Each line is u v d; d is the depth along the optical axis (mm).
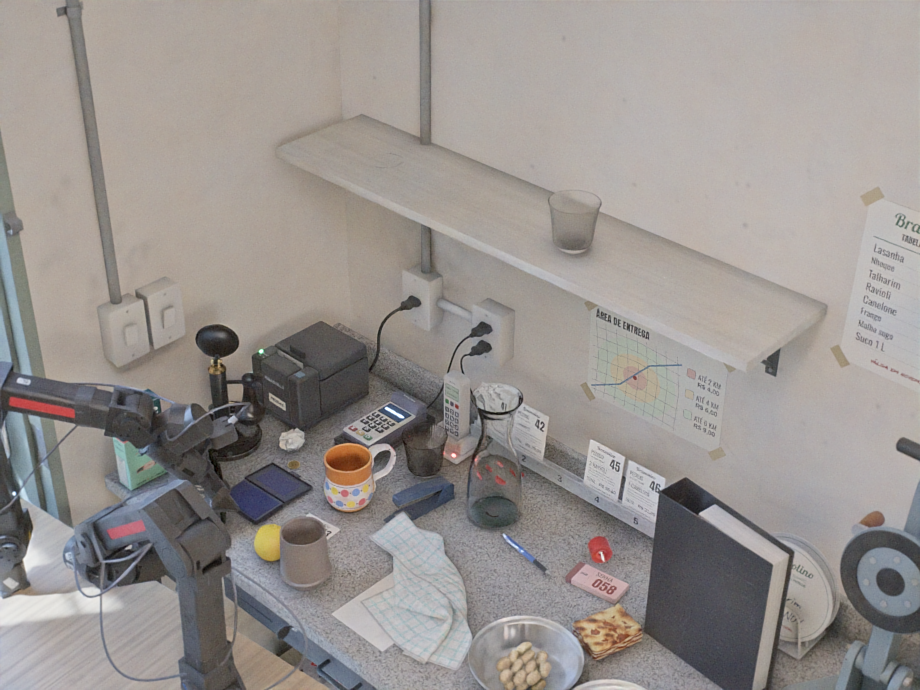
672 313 2188
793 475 2409
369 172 2595
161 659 2324
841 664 2303
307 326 3035
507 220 2441
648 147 2342
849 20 1994
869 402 2236
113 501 2803
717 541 2134
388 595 2427
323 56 2765
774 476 2440
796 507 2433
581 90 2394
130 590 2461
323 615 2387
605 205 2461
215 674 2115
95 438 2703
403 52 2665
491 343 2756
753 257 2281
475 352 2744
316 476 2705
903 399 2188
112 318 2561
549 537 2561
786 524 2466
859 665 2127
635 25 2259
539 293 2670
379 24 2680
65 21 2304
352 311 3116
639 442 2642
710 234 2324
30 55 2279
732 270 2302
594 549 2487
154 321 2640
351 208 2970
